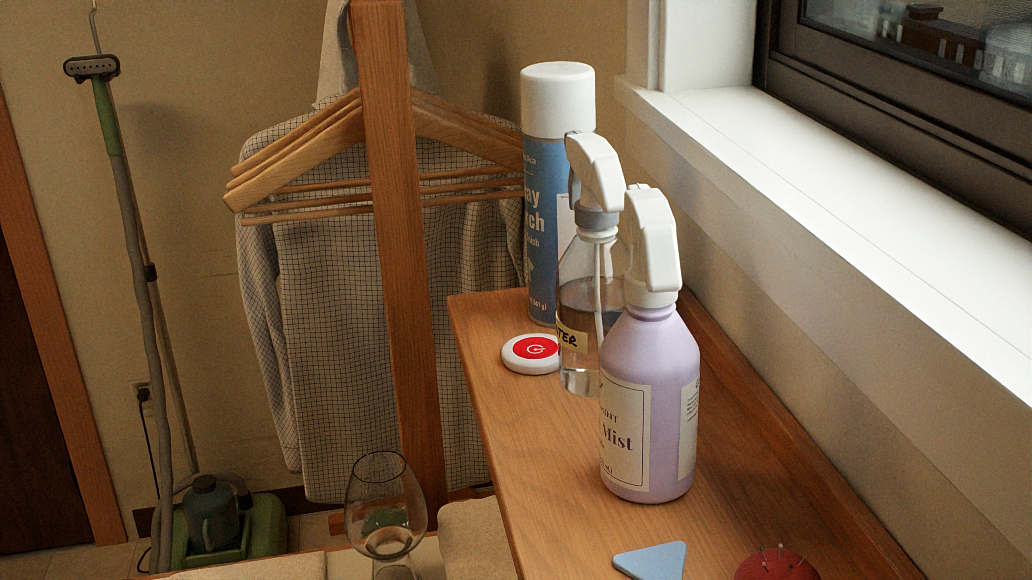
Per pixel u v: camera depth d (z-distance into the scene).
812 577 0.537
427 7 2.240
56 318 2.377
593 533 0.620
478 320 0.900
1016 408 0.405
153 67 2.185
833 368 0.618
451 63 2.305
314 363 1.592
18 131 2.190
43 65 2.140
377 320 1.583
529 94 0.794
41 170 2.236
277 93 2.260
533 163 0.818
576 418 0.743
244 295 1.535
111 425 2.547
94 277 2.368
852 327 0.562
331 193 1.489
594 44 1.121
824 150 0.716
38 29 2.107
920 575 0.532
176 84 2.210
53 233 2.303
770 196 0.633
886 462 0.565
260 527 2.499
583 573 0.587
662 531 0.619
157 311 2.291
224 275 2.427
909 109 0.676
